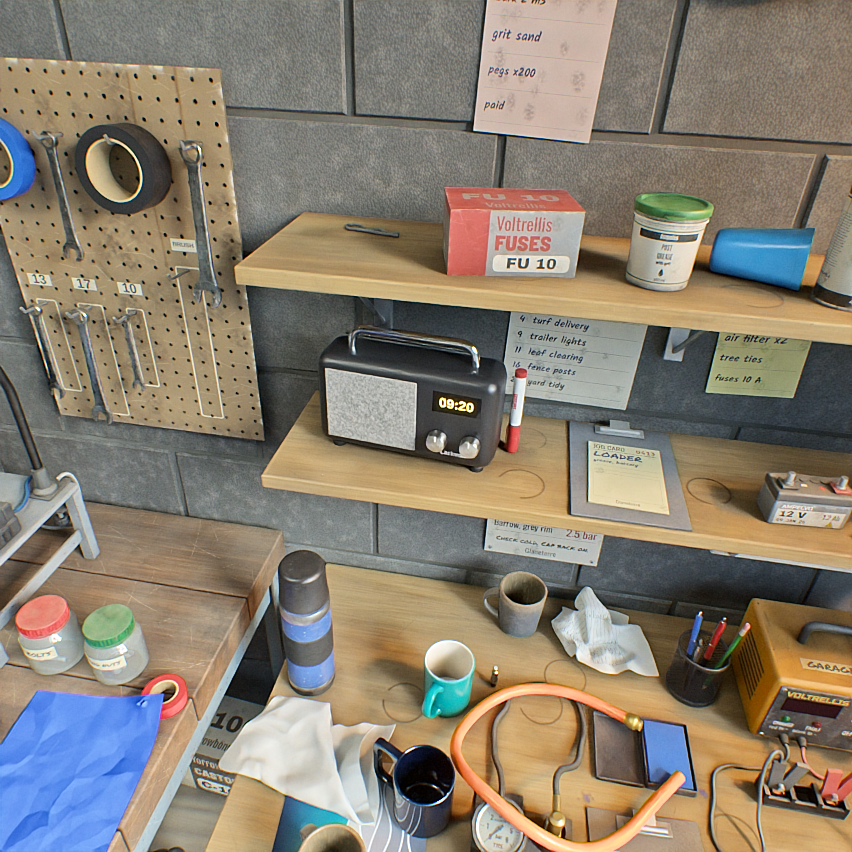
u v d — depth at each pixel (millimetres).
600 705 1042
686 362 976
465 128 862
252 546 1240
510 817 830
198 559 1207
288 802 923
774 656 982
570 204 736
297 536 1315
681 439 1019
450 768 886
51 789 849
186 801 1458
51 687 975
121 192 938
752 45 757
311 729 995
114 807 834
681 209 682
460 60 816
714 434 1031
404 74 835
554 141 847
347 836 815
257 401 1122
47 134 900
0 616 995
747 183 833
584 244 860
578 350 991
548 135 841
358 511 1250
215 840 879
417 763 924
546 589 1156
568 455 973
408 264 771
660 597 1239
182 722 945
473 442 872
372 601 1240
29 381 1221
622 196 868
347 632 1177
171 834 1400
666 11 753
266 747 981
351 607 1226
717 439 1023
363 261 775
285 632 996
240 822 899
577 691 1060
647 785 951
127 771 873
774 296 722
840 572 1130
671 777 941
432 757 914
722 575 1178
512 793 941
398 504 892
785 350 936
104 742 905
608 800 941
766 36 750
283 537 1288
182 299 1040
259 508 1292
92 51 887
